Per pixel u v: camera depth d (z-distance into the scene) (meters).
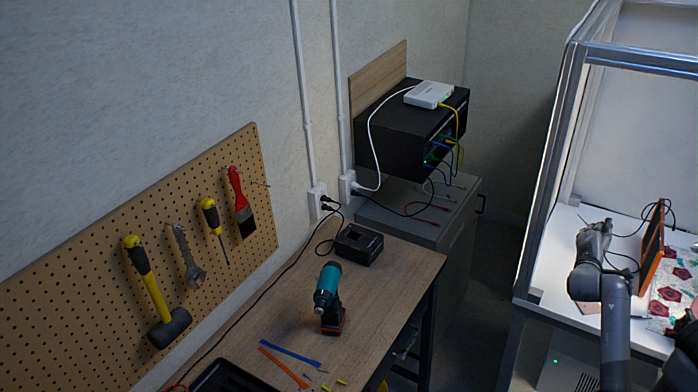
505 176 2.967
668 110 1.543
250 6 1.191
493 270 2.822
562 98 1.104
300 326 1.441
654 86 1.526
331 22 1.500
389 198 2.103
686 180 1.628
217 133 1.218
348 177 1.824
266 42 1.278
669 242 1.673
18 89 0.791
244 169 1.322
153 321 1.185
